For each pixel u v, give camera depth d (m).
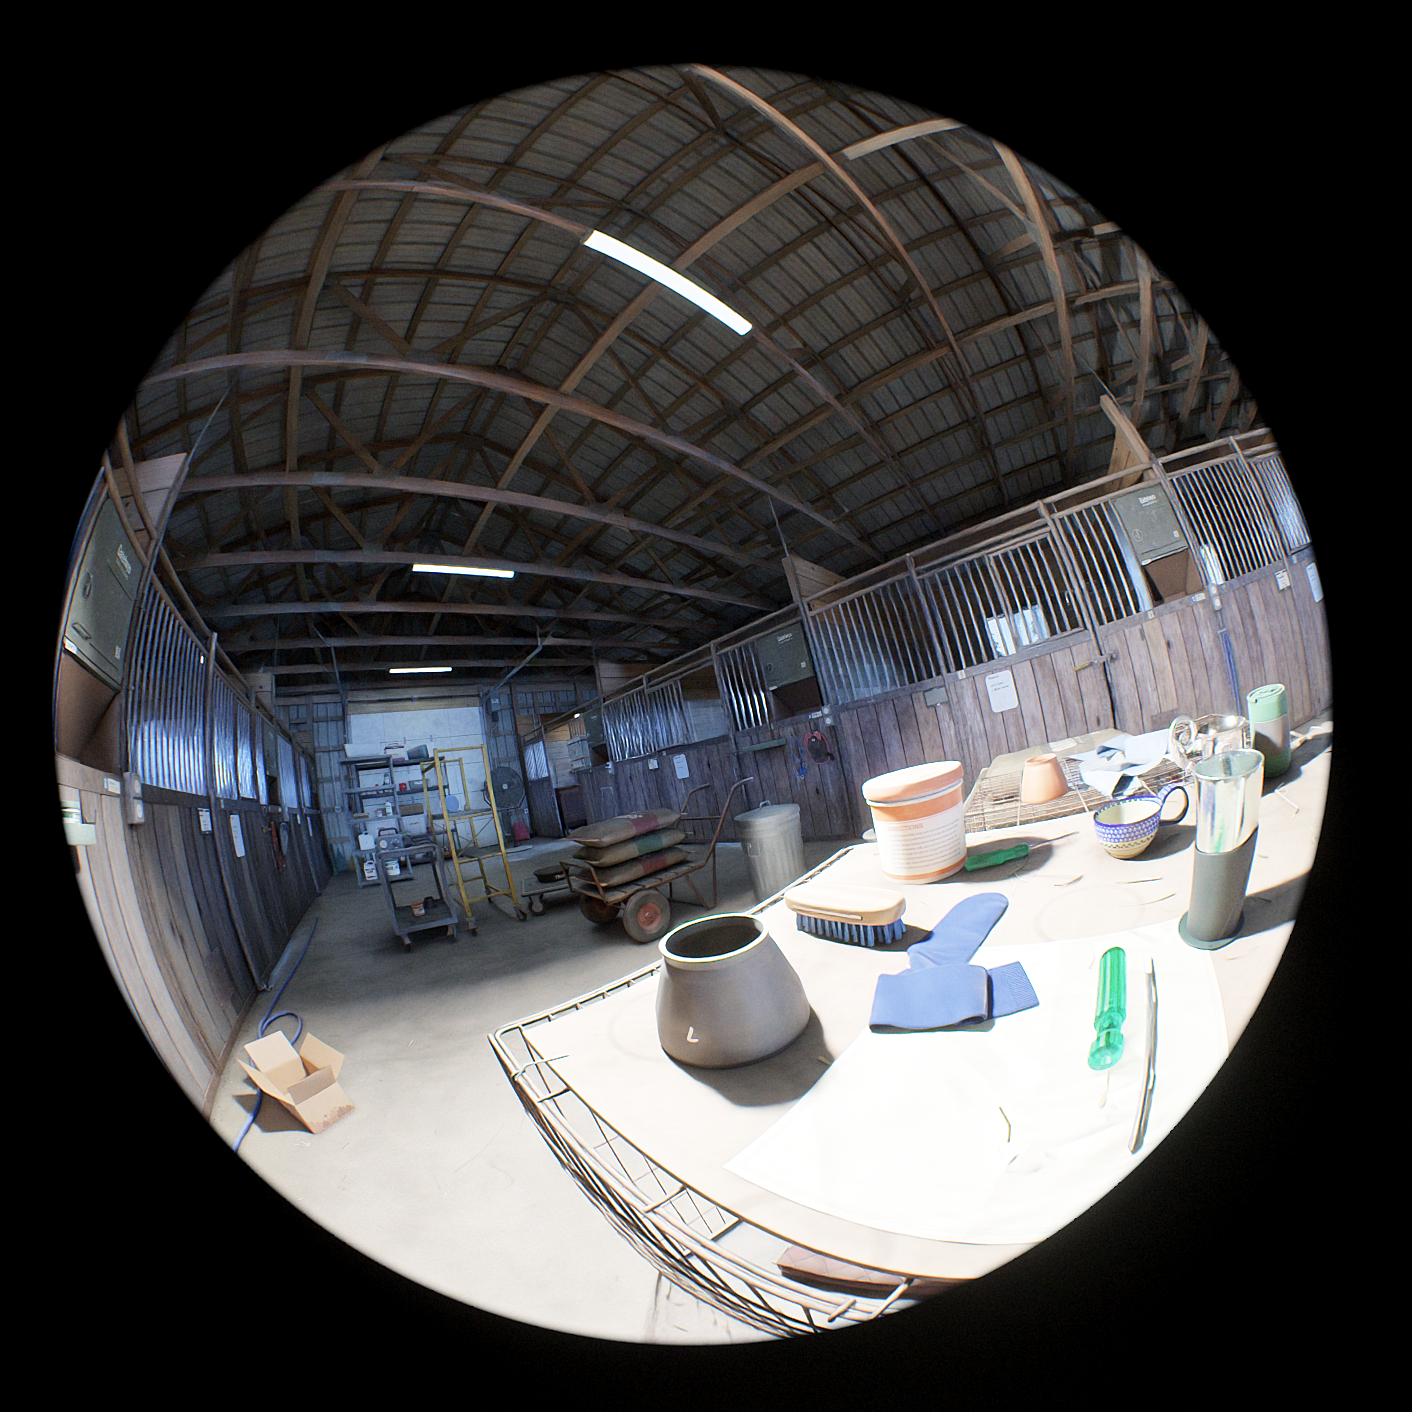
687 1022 0.254
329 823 5.826
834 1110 0.161
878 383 2.602
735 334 3.297
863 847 0.748
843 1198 0.086
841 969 0.345
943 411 3.763
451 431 4.111
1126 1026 0.092
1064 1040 0.123
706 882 3.305
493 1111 0.765
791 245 2.145
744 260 2.411
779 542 6.489
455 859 2.671
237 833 1.483
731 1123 0.171
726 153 1.140
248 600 3.896
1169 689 1.531
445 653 8.115
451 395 3.478
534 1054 1.135
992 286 1.884
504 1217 0.322
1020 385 2.963
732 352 3.539
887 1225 0.057
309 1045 0.665
